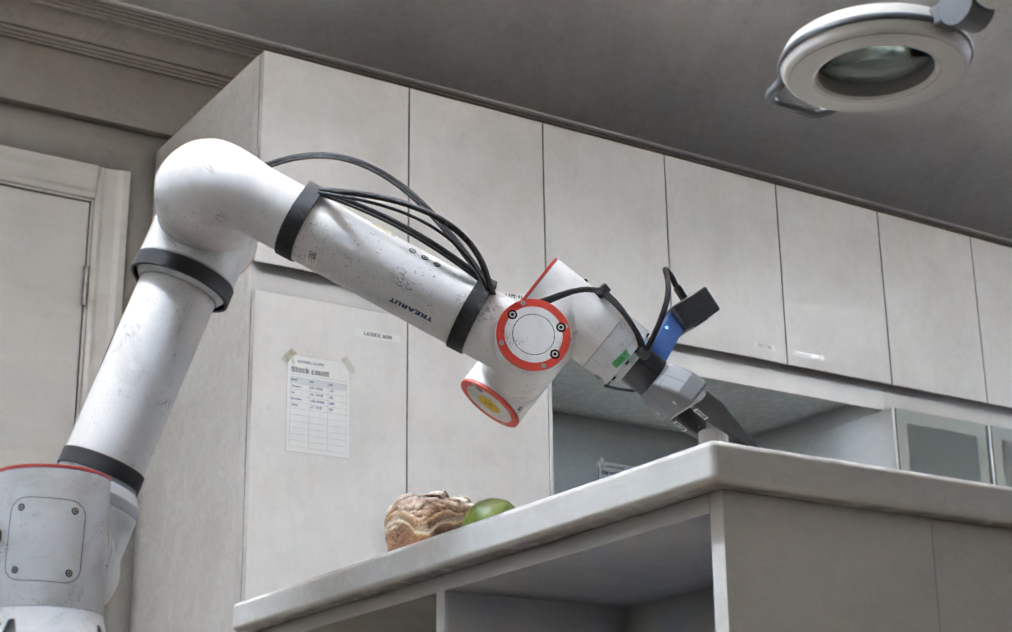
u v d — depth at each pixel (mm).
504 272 4015
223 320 3766
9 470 1687
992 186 5430
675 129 5010
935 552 1611
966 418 4780
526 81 4706
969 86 4752
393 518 2071
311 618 2123
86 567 1671
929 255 4841
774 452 1510
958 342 4803
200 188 1834
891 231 4782
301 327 3681
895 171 5312
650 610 1944
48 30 4216
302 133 3822
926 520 1616
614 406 4717
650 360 1958
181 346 1911
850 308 4605
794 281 4520
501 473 3851
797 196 4617
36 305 4047
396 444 3725
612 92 4776
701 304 1969
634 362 1947
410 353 3811
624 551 1661
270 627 2219
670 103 4845
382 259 1821
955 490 1620
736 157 5203
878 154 5189
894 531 1589
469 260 1795
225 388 3692
